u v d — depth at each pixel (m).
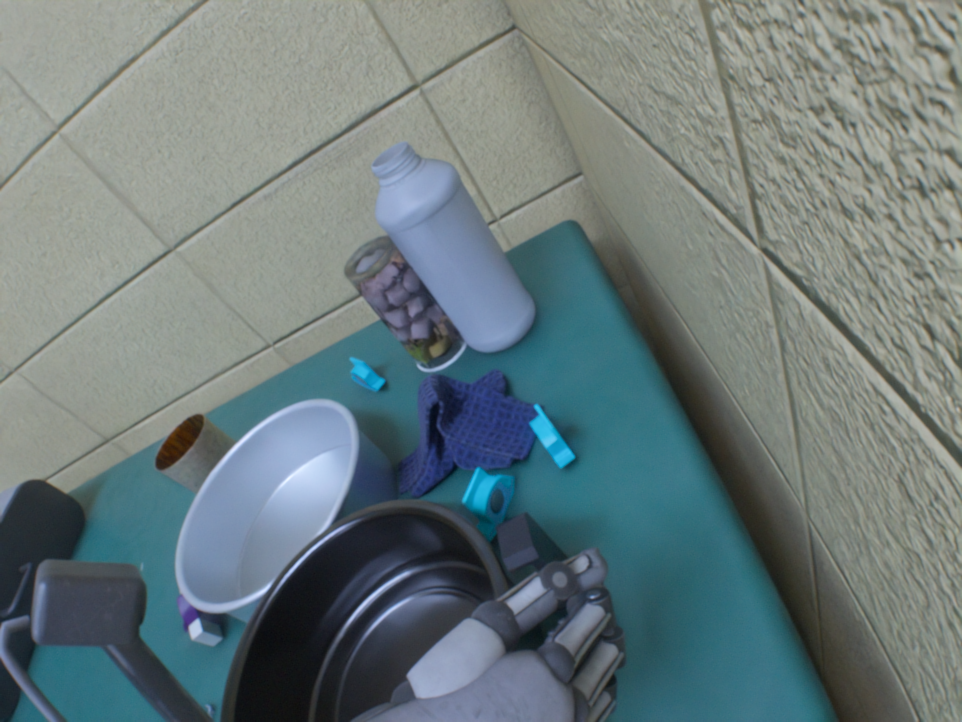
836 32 0.084
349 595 0.426
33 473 0.974
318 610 0.410
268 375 0.878
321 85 0.609
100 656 0.558
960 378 0.095
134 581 0.126
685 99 0.181
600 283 0.564
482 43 0.599
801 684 0.260
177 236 0.707
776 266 0.174
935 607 0.152
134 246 0.707
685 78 0.170
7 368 0.809
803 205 0.133
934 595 0.150
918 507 0.140
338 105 0.626
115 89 0.578
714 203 0.209
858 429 0.165
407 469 0.510
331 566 0.406
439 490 0.480
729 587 0.311
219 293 0.771
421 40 0.590
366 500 0.454
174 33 0.551
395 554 0.422
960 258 0.081
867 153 0.094
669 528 0.355
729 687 0.275
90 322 0.775
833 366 0.163
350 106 0.628
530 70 0.623
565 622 0.194
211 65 0.579
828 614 0.368
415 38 0.588
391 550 0.417
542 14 0.376
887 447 0.147
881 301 0.115
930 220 0.085
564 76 0.432
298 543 0.522
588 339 0.515
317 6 0.555
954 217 0.078
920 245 0.091
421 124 0.651
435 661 0.169
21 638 0.626
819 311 0.155
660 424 0.412
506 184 0.712
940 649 0.158
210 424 0.602
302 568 0.393
